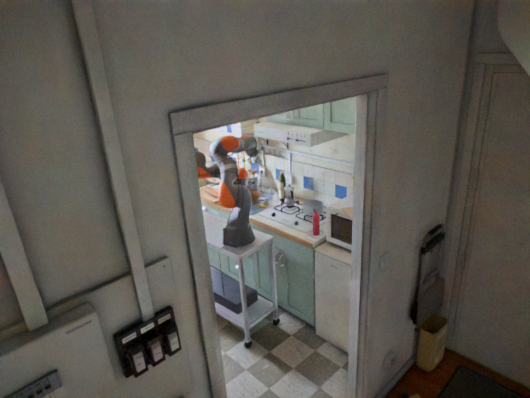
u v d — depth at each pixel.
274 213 3.336
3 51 0.770
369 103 1.758
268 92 1.282
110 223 1.011
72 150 0.904
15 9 0.767
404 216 2.217
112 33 0.903
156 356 1.121
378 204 1.940
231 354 3.079
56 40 0.828
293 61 1.327
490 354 2.768
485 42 2.212
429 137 2.198
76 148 0.909
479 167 2.438
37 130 0.844
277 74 1.291
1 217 0.804
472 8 2.187
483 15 2.180
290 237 3.030
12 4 0.762
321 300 2.989
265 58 1.239
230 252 2.857
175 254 1.179
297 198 3.697
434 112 2.167
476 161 2.441
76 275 0.981
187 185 1.130
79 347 0.952
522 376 2.648
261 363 2.977
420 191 2.286
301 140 2.832
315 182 3.484
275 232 3.146
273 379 2.831
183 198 1.132
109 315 1.052
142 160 1.032
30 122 0.831
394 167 1.998
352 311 2.239
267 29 1.216
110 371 1.029
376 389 2.552
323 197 3.468
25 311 0.881
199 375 1.374
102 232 1.002
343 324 2.891
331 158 3.279
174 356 1.248
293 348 3.105
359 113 1.812
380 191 1.923
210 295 1.301
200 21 1.051
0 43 0.764
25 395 0.878
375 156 1.829
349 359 2.384
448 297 2.857
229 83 1.166
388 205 2.051
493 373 2.778
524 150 2.234
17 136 0.821
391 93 1.809
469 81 2.333
